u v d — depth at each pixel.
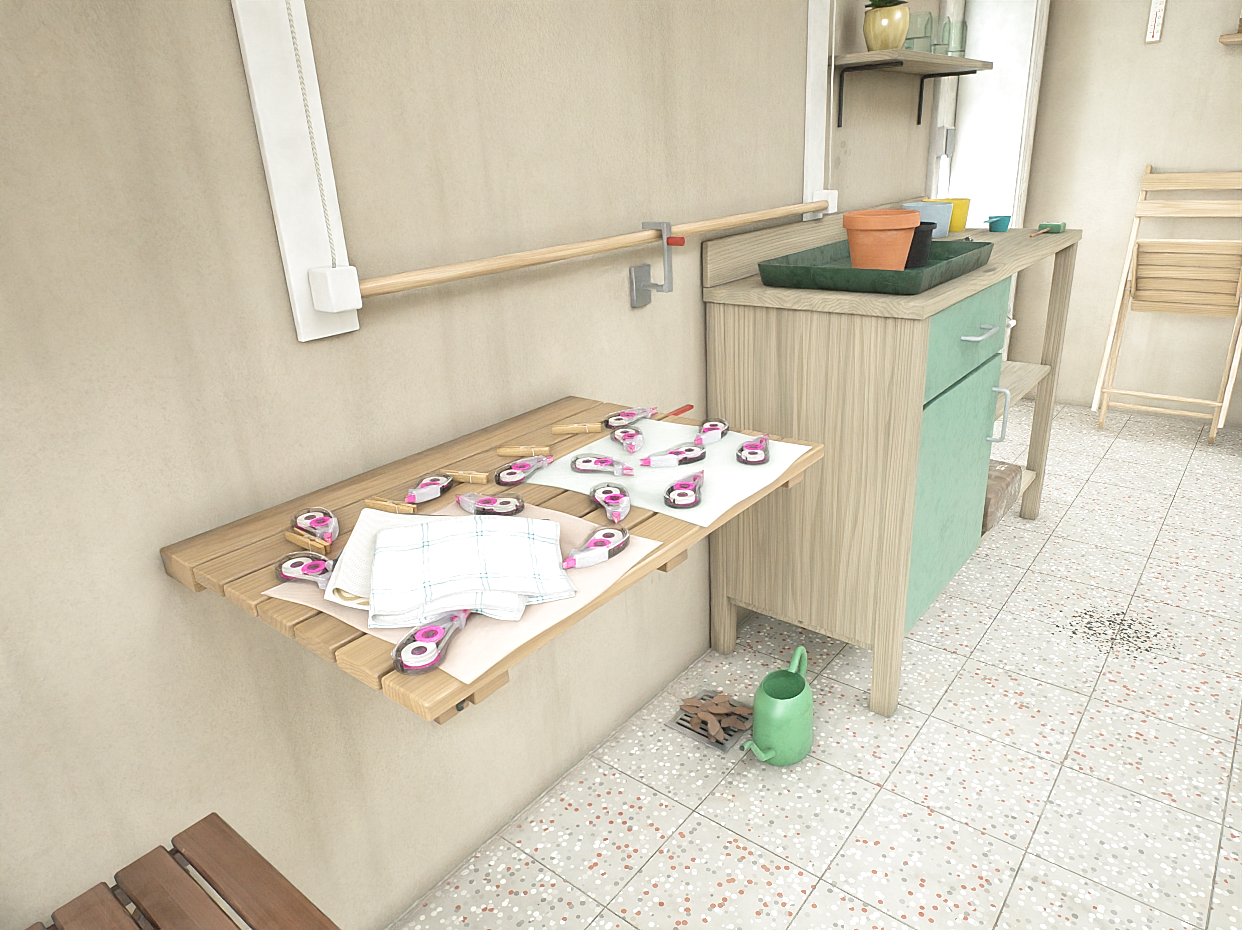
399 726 1.230
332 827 1.167
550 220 1.276
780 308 1.550
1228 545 2.297
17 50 0.726
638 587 1.664
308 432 1.020
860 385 1.497
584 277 1.362
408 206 1.071
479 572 0.762
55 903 0.889
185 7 0.823
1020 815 1.432
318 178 0.920
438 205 1.107
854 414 1.523
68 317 0.795
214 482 0.939
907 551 1.566
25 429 0.785
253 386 0.953
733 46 1.567
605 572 0.803
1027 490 2.484
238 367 0.935
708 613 1.915
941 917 1.254
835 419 1.551
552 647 1.482
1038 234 2.168
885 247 1.500
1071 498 2.636
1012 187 3.215
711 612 1.909
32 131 0.745
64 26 0.749
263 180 0.917
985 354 1.744
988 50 3.121
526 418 1.280
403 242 1.075
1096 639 1.909
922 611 1.739
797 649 1.648
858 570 1.623
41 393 0.790
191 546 0.903
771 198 1.783
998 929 1.230
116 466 0.854
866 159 2.116
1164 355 3.242
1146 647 1.872
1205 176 2.941
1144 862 1.328
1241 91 2.852
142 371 0.856
